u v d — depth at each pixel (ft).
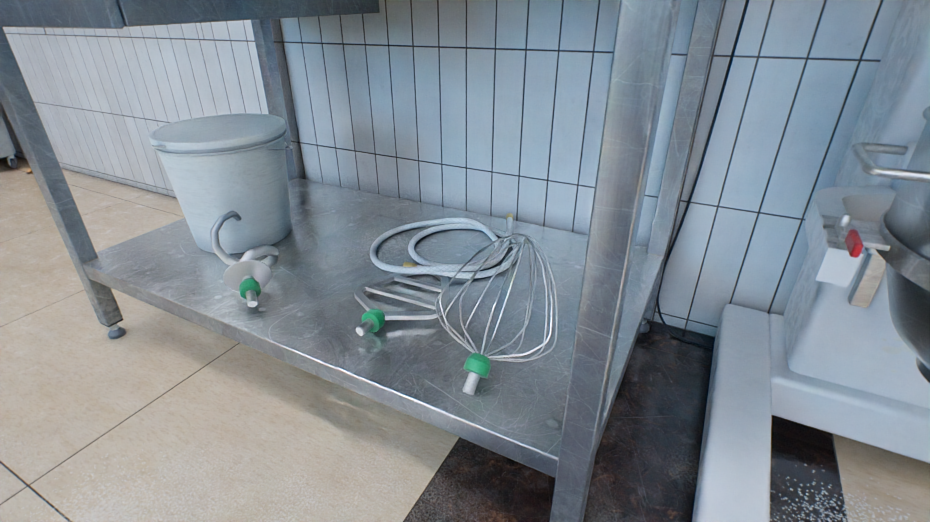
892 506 2.600
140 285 3.364
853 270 1.682
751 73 3.046
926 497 2.643
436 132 4.349
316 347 2.729
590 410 1.832
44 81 7.312
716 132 3.278
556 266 3.498
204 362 3.739
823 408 2.811
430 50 4.039
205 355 3.813
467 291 3.221
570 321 2.905
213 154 3.301
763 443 2.523
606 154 1.395
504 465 2.870
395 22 4.085
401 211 4.452
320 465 2.893
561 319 2.924
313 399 3.372
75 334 4.086
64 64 6.844
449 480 2.788
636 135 1.333
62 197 3.445
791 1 2.809
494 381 2.463
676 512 2.592
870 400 2.702
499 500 2.671
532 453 2.107
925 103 2.125
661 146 3.484
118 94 6.512
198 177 3.400
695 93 3.054
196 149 3.265
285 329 2.884
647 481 2.760
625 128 1.339
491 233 3.875
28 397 3.438
